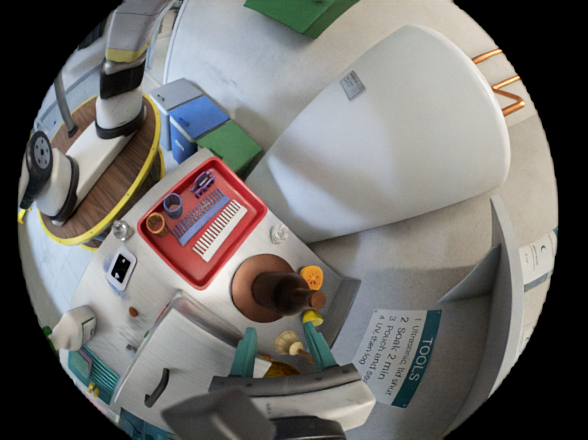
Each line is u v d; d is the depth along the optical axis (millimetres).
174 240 331
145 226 292
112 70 89
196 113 831
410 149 228
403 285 374
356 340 353
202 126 838
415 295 321
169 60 765
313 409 53
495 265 110
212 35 548
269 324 397
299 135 420
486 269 128
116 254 235
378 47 194
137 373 85
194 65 775
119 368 130
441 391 80
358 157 307
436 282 292
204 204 385
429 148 203
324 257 794
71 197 146
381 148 265
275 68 648
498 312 65
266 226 472
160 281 291
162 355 122
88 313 129
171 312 152
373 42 355
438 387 95
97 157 208
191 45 630
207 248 364
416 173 248
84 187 187
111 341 156
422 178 247
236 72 742
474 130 122
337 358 342
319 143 364
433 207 303
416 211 336
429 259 355
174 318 151
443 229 368
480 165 148
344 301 488
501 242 92
